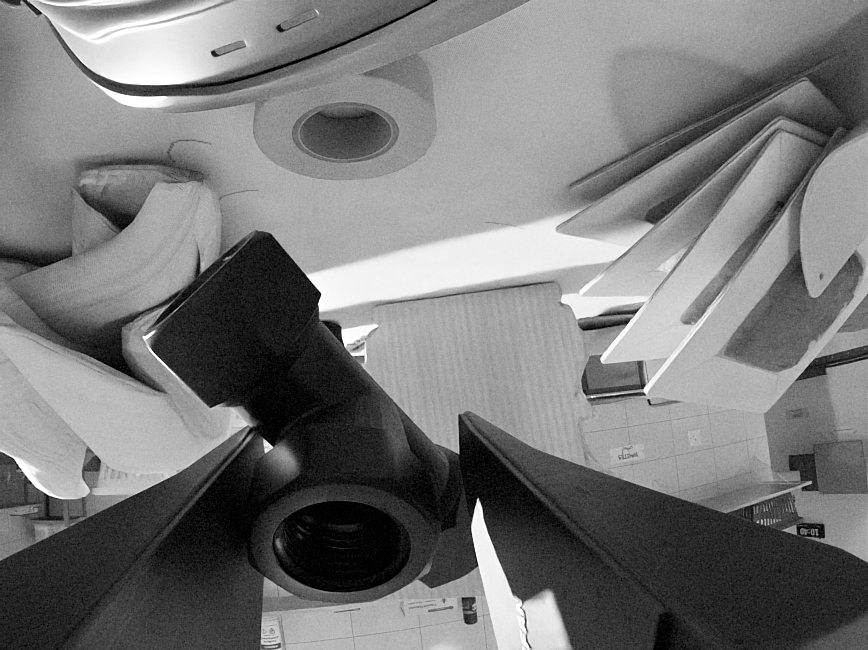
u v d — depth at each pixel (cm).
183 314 7.1
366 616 199.6
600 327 58.6
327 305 43.1
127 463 24.7
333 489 6.8
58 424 23.6
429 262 35.9
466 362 42.2
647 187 22.9
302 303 8.4
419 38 6.2
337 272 35.6
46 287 17.7
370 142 18.1
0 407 19.6
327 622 194.4
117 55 6.7
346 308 44.8
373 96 14.7
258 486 7.1
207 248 22.1
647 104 19.4
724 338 23.2
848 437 364.9
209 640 5.4
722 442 274.5
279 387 8.2
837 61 15.5
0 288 15.4
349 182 23.6
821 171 16.7
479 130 20.5
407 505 7.1
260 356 7.6
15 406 20.3
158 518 5.1
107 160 18.3
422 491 7.6
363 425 8.3
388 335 43.6
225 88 7.0
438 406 41.8
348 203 25.7
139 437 21.5
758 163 17.3
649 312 24.2
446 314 43.3
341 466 7.0
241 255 7.6
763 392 29.3
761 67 16.7
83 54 6.9
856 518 350.0
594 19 14.6
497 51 15.9
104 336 21.7
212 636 5.5
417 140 17.4
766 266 20.7
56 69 12.7
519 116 19.8
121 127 16.5
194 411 24.8
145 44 6.3
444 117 19.4
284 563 7.4
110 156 18.1
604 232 28.1
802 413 414.3
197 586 5.4
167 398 18.7
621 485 6.0
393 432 8.7
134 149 18.1
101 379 17.2
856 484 335.6
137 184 19.3
